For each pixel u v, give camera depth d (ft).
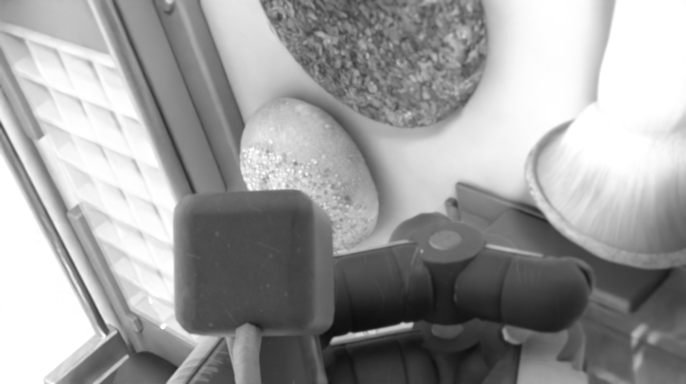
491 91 1.439
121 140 2.265
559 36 1.297
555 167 1.208
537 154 1.246
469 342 0.854
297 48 1.608
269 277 0.482
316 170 1.698
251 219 0.484
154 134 1.851
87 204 2.551
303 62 1.619
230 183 2.034
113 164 2.371
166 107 1.910
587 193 1.180
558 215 1.190
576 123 1.193
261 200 0.485
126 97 2.126
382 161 1.714
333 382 0.854
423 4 1.357
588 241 1.181
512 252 0.807
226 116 1.912
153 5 1.830
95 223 2.564
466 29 1.342
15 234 2.834
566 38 1.291
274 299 0.481
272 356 0.537
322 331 0.540
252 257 0.484
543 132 1.416
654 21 1.012
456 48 1.363
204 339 0.780
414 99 1.483
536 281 0.785
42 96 2.377
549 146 1.249
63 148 2.522
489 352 0.833
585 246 1.188
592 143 1.161
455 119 1.526
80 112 2.328
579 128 1.181
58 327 3.007
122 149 2.289
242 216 0.485
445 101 1.441
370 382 0.854
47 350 3.010
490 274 0.800
